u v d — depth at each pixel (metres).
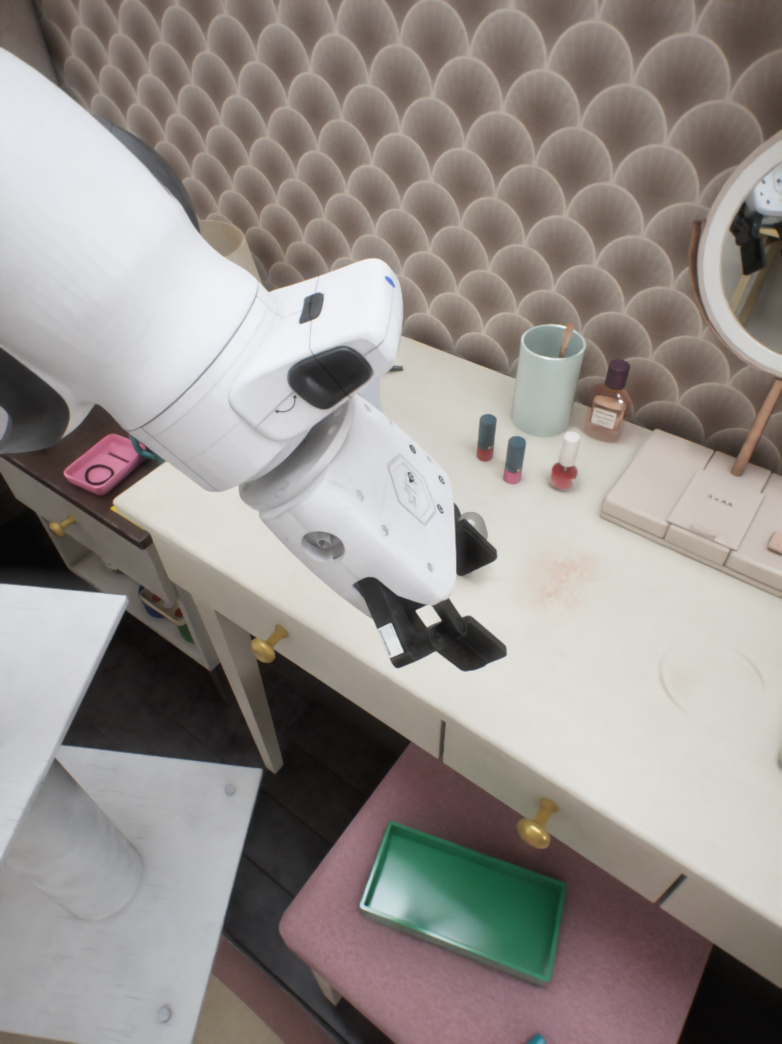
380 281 0.287
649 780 0.548
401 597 0.383
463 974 0.717
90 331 0.253
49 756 0.706
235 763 1.352
